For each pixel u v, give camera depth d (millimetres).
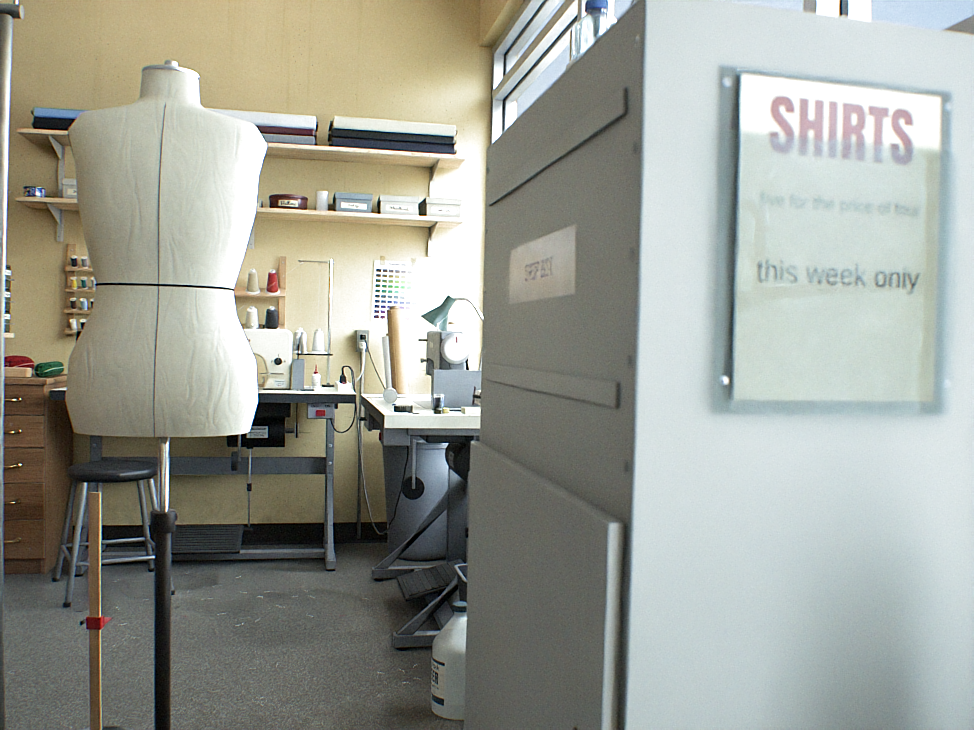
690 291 772
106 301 1610
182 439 4052
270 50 4086
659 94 761
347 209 3947
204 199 1613
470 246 4314
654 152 761
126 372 1576
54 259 3912
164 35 3984
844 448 809
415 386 4276
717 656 788
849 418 809
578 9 2960
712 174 773
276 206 3917
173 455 4046
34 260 3894
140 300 1603
